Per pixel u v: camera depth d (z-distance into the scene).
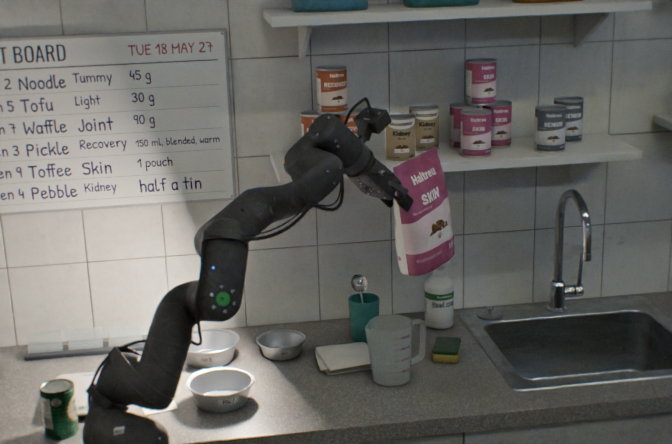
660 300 2.854
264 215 2.035
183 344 1.953
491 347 2.573
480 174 2.744
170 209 2.644
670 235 2.880
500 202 2.775
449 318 2.696
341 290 2.778
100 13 2.482
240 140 2.621
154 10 2.499
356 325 2.613
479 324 2.719
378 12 2.342
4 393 2.405
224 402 2.261
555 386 2.349
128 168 2.583
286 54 2.577
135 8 2.491
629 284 2.904
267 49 2.566
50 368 2.533
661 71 2.739
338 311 2.794
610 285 2.896
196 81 2.548
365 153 2.161
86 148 2.554
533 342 2.763
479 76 2.549
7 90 2.486
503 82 2.682
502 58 2.663
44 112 2.514
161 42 2.508
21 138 2.523
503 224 2.795
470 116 2.480
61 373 2.503
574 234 2.835
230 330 2.735
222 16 2.527
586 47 2.689
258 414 2.265
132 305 2.702
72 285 2.662
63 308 2.676
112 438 1.913
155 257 2.675
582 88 2.719
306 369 2.484
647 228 2.863
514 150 2.576
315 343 2.635
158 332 1.944
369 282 2.784
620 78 2.727
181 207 2.647
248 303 2.749
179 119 2.568
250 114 2.606
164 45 2.512
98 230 2.631
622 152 2.523
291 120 2.626
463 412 2.247
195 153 2.598
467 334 2.663
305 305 2.775
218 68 2.547
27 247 2.616
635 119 2.766
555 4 2.411
